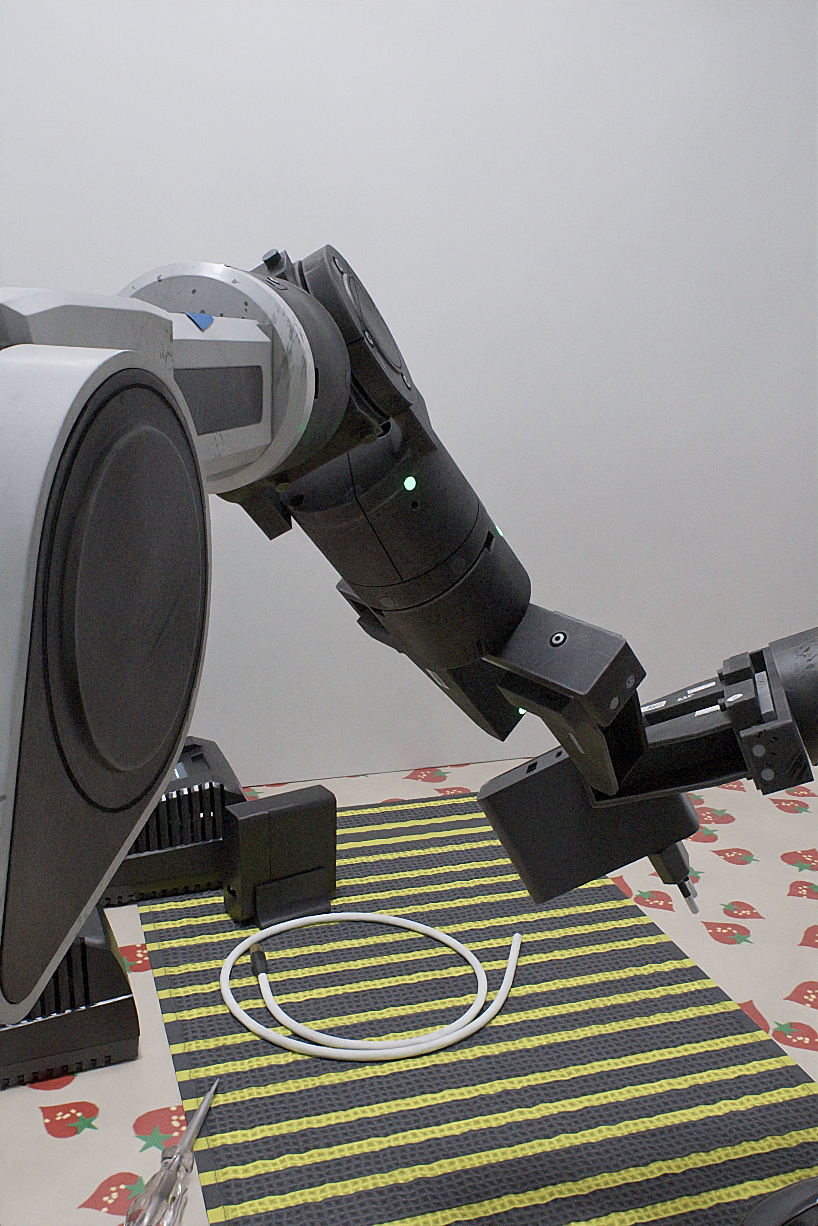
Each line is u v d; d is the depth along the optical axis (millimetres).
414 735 1178
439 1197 630
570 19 1049
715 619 1253
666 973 841
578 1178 646
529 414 1131
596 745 461
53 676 131
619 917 914
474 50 1031
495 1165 654
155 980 818
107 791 149
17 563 124
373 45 1004
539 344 1116
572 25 1051
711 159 1123
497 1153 663
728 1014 795
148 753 159
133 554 149
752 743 469
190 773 963
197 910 910
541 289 1103
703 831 1068
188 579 170
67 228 967
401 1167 651
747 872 995
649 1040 766
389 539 413
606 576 1200
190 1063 733
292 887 897
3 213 950
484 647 454
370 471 406
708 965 857
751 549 1245
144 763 157
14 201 950
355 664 1140
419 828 1055
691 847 1037
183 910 909
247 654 1104
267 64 983
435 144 1041
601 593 1203
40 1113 690
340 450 386
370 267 1050
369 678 1148
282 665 1118
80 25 934
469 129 1046
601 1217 619
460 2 1017
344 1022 777
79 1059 722
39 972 133
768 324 1185
